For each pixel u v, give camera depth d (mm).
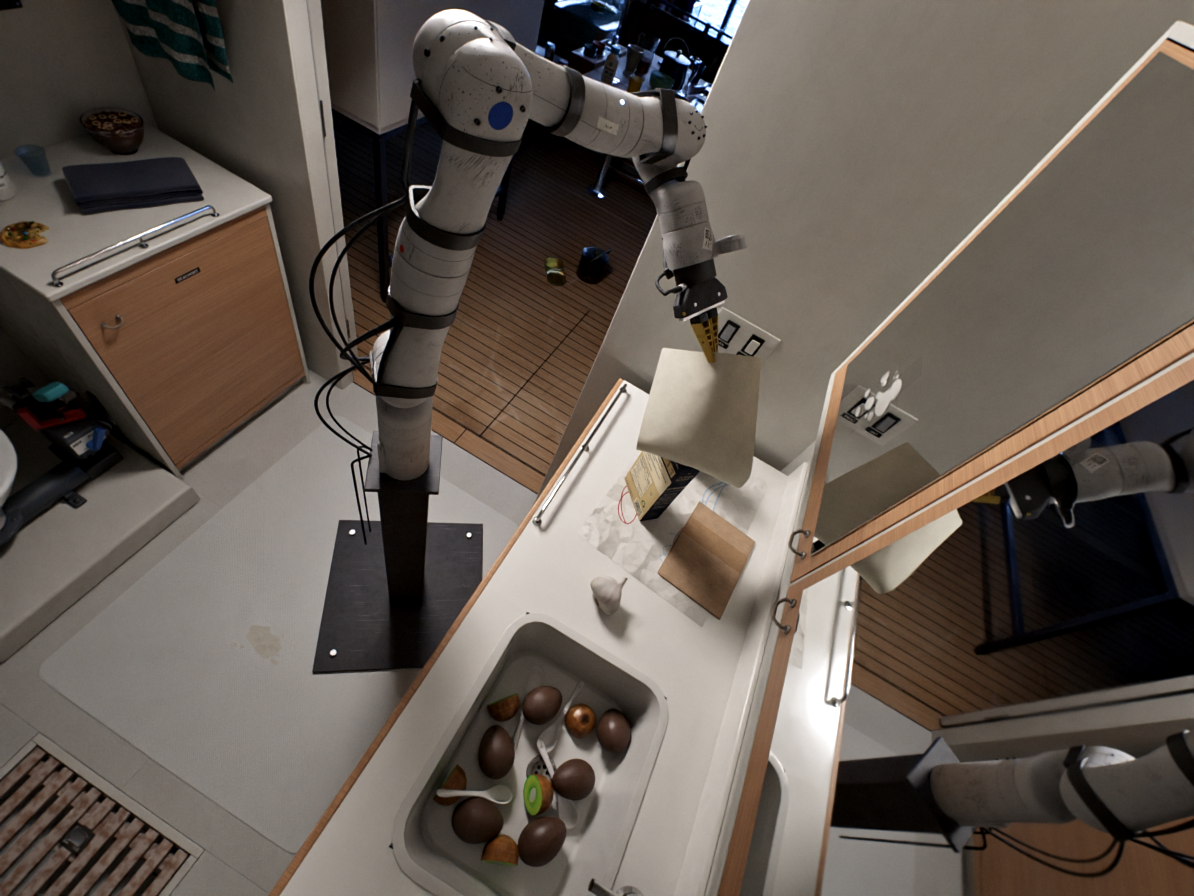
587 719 876
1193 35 454
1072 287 426
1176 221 356
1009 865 237
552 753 861
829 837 346
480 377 2247
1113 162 465
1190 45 451
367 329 2218
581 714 878
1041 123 659
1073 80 619
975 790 272
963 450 446
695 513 1084
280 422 1856
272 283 1543
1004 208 628
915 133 725
